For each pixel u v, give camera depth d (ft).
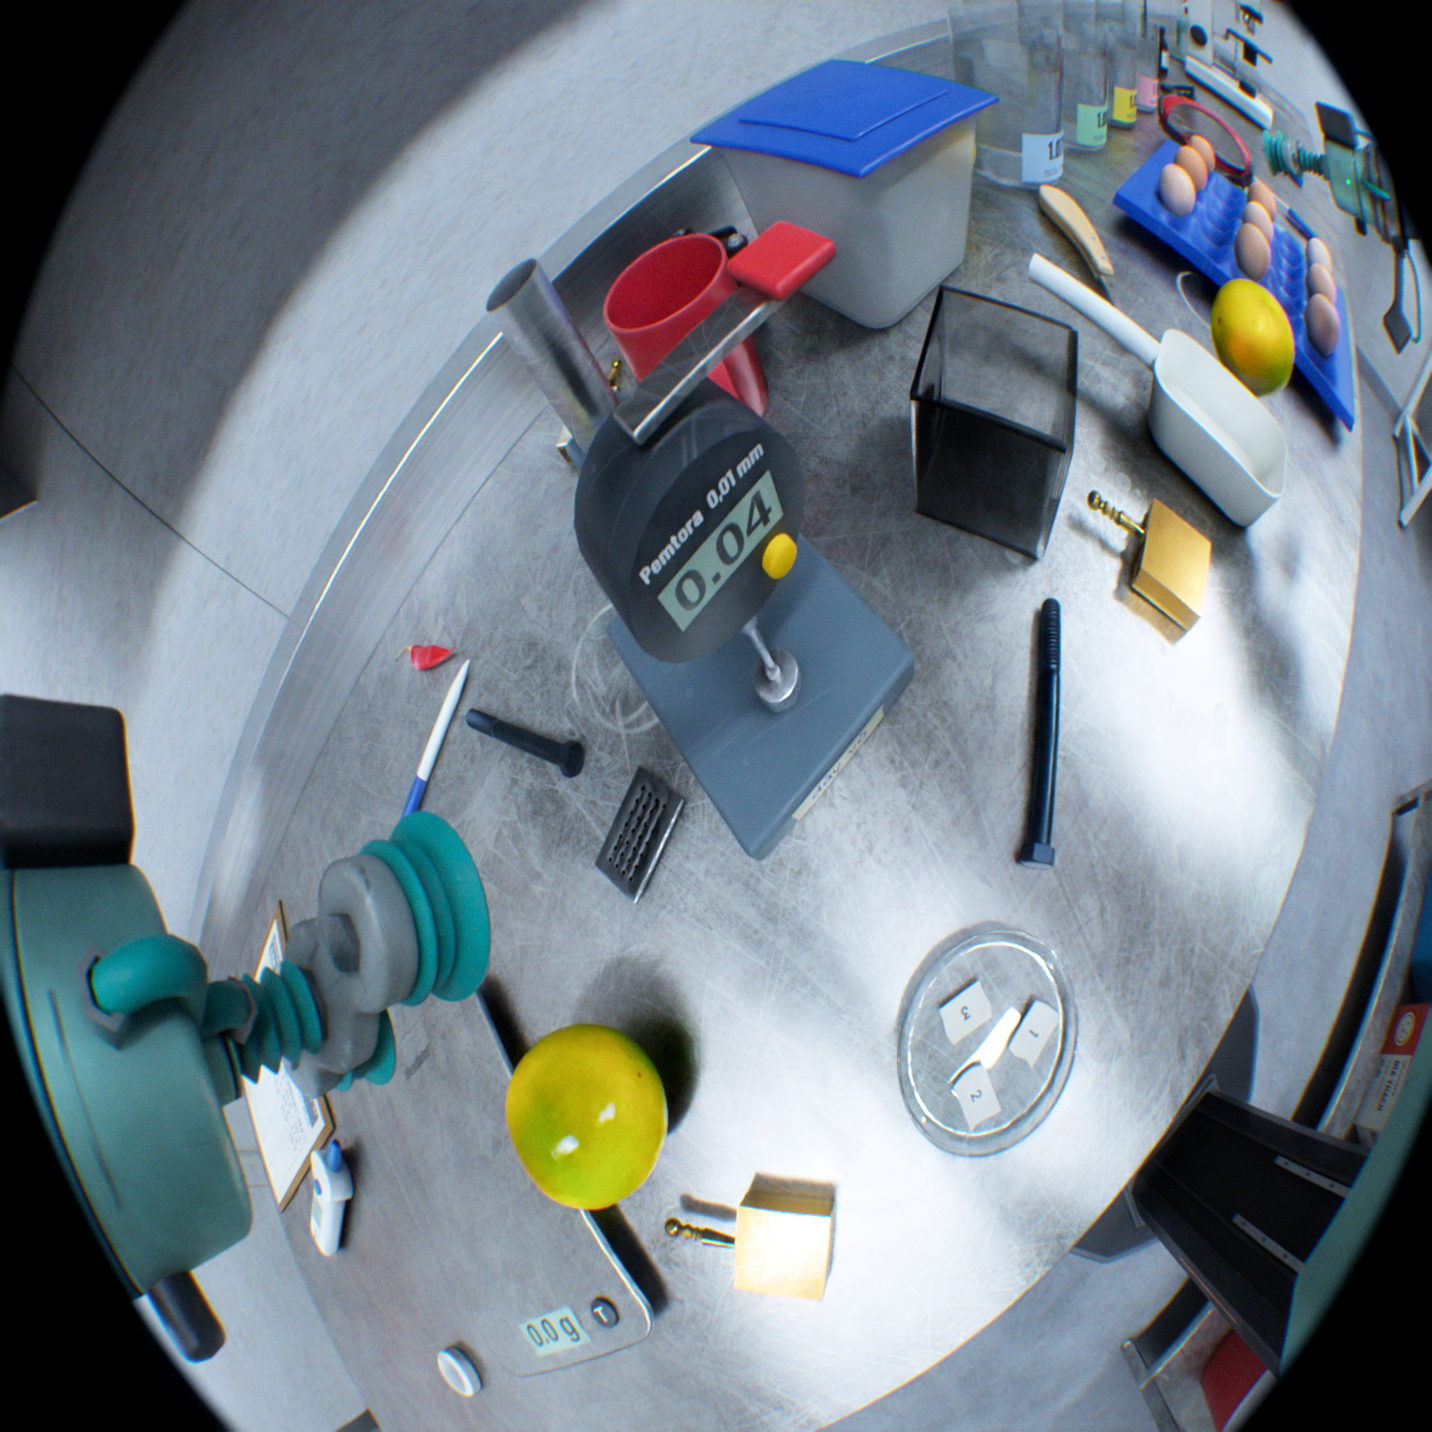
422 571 1.371
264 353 0.783
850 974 0.723
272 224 0.603
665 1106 0.650
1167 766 0.623
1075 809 0.671
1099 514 0.775
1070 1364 1.539
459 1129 0.773
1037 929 0.644
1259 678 0.570
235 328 0.669
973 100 0.665
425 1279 0.723
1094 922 0.611
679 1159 0.706
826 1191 0.624
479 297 1.199
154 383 0.505
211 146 0.305
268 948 1.241
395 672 1.289
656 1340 0.587
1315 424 0.565
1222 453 0.577
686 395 0.373
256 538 1.020
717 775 0.806
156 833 0.968
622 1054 0.642
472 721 1.067
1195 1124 1.408
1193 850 0.567
